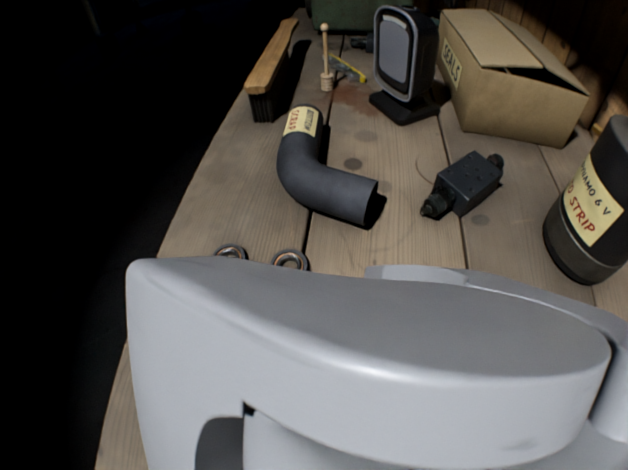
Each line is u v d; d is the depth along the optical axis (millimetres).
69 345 1073
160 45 3129
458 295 51
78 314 1163
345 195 275
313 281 51
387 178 340
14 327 1115
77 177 1744
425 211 296
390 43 332
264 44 2659
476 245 284
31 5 3384
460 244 286
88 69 3185
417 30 283
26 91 3502
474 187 287
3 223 1581
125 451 187
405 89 357
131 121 2060
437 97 437
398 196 324
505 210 306
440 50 473
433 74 344
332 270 279
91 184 1678
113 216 1495
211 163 374
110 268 1302
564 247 239
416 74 331
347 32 615
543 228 280
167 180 1614
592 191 194
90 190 1645
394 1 506
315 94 451
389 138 380
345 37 595
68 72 3385
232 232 310
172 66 2605
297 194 297
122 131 1993
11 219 1593
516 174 336
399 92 377
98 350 1067
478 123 368
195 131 1862
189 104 2084
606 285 240
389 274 112
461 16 405
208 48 2773
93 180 1698
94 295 1220
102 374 1007
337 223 308
